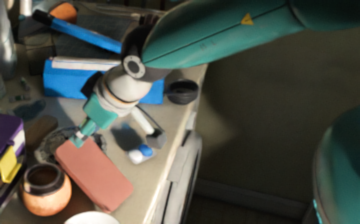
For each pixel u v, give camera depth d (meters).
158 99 0.912
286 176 1.655
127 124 0.874
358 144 0.742
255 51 1.356
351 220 0.630
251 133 1.580
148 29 0.468
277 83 1.402
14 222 0.688
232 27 0.367
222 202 1.876
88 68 0.911
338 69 1.293
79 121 0.890
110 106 0.561
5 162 0.636
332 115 1.404
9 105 0.949
